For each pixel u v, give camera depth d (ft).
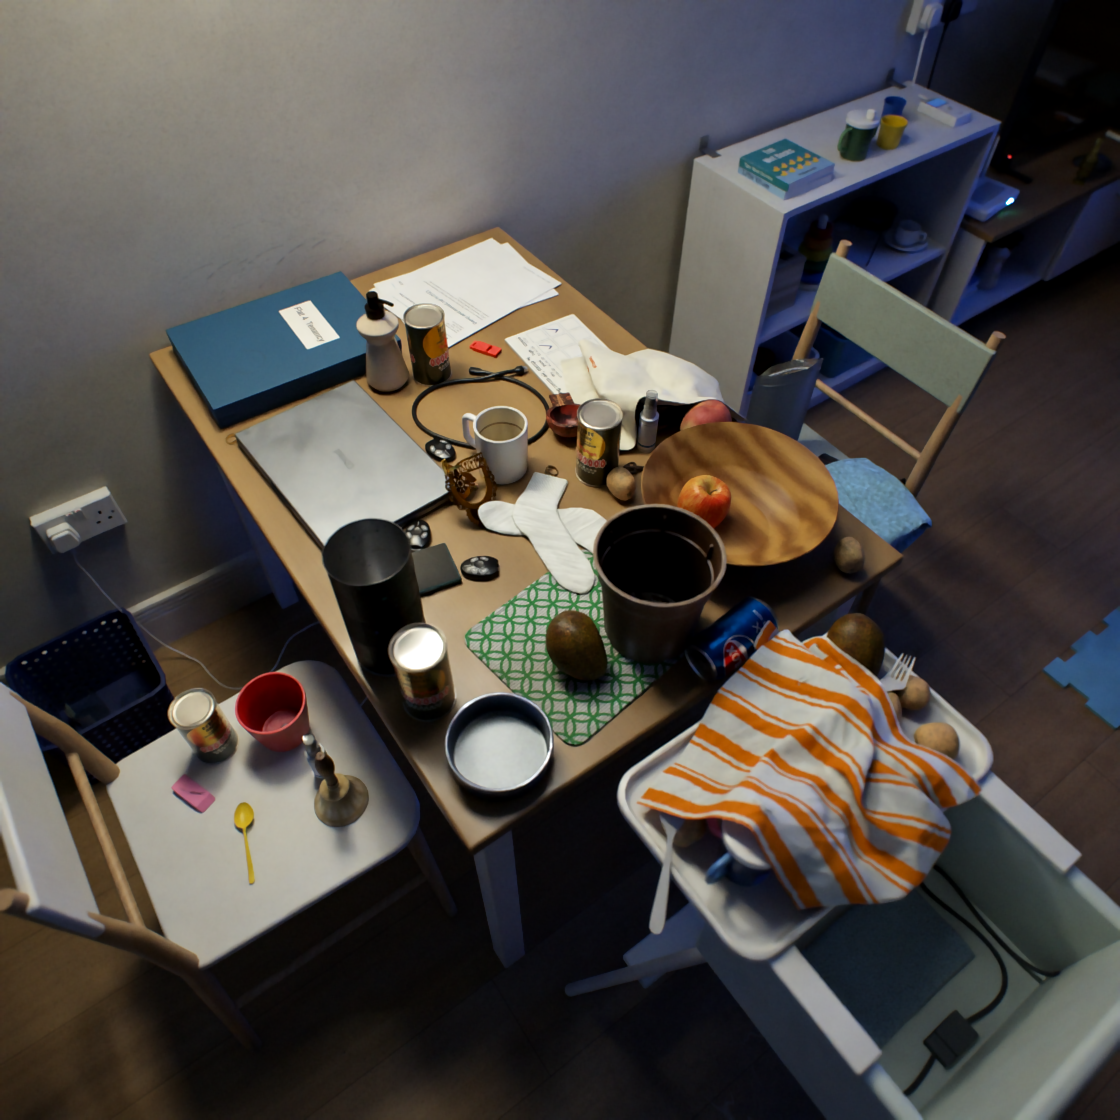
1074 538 7.311
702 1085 4.765
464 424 4.304
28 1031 4.904
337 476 4.238
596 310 5.252
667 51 5.784
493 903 4.099
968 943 3.548
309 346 4.766
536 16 5.058
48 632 5.888
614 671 3.623
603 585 3.363
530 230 6.094
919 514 5.183
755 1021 3.359
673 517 3.543
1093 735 6.141
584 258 6.593
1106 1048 2.303
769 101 6.671
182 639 6.590
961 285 8.073
